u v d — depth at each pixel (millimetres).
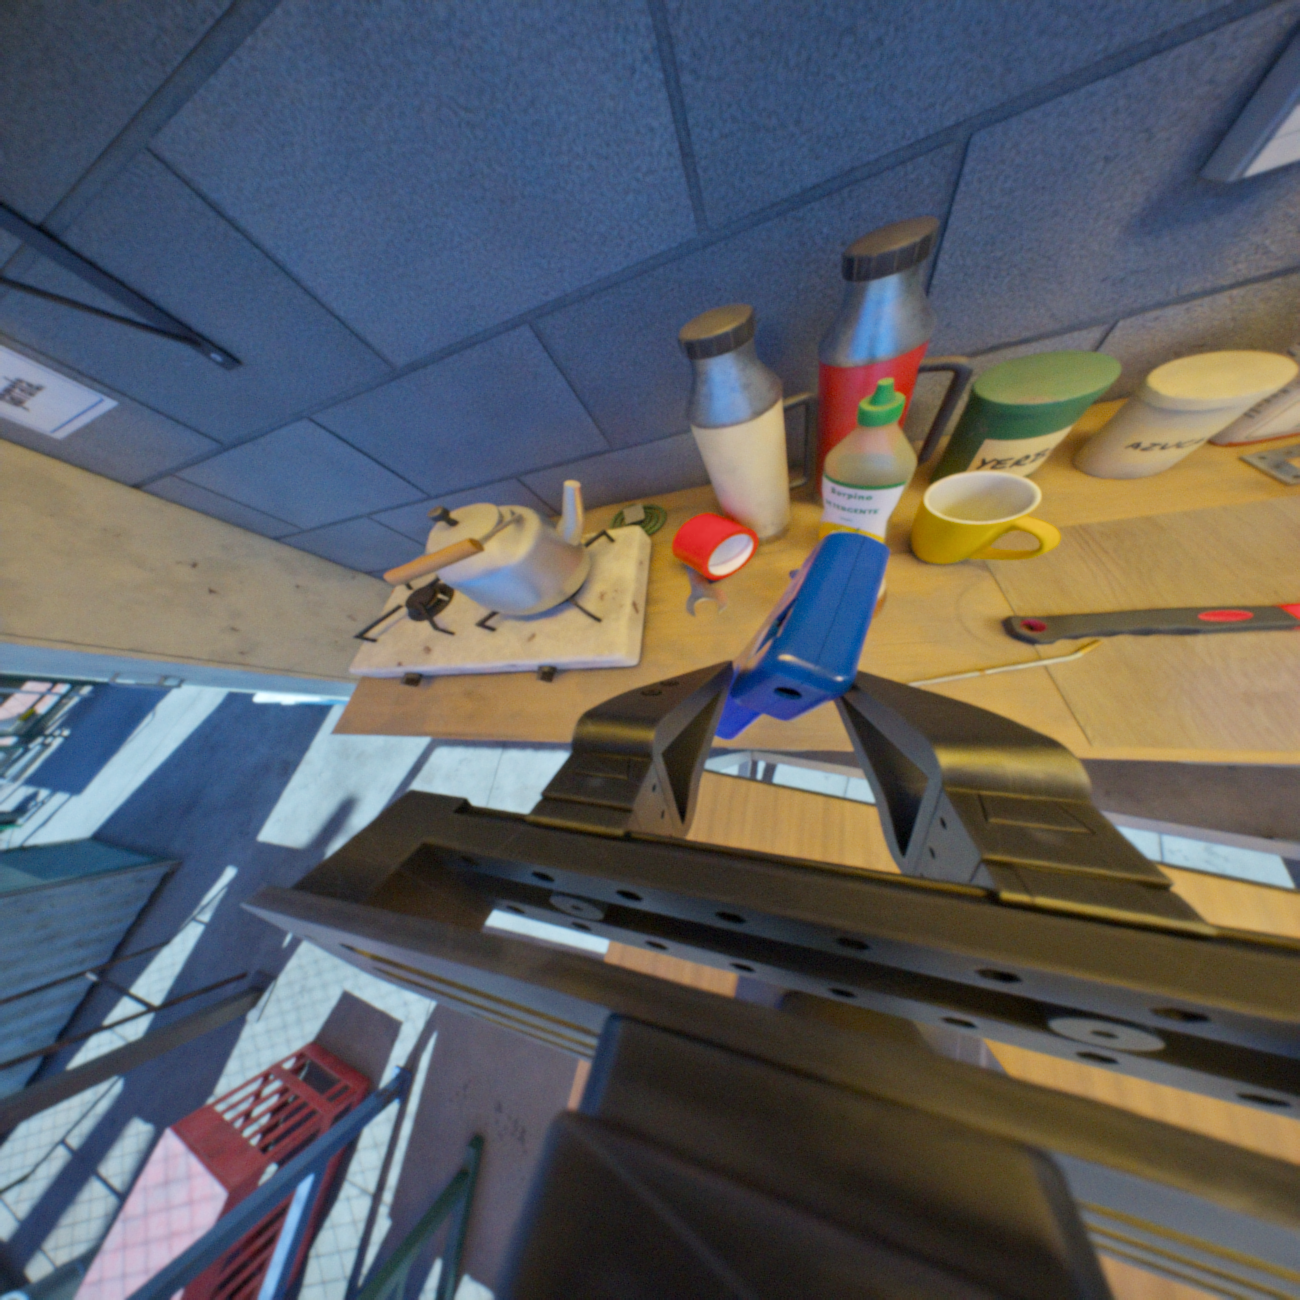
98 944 1441
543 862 53
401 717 548
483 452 556
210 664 710
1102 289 341
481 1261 763
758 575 477
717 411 301
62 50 231
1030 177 274
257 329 391
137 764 2233
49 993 1338
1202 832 683
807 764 954
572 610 461
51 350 417
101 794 2182
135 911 1534
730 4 211
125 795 2096
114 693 2910
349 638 938
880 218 297
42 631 554
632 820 59
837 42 222
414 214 301
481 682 534
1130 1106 231
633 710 79
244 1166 790
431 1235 730
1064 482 410
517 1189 801
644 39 223
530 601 396
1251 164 243
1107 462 383
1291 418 336
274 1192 728
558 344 398
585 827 58
